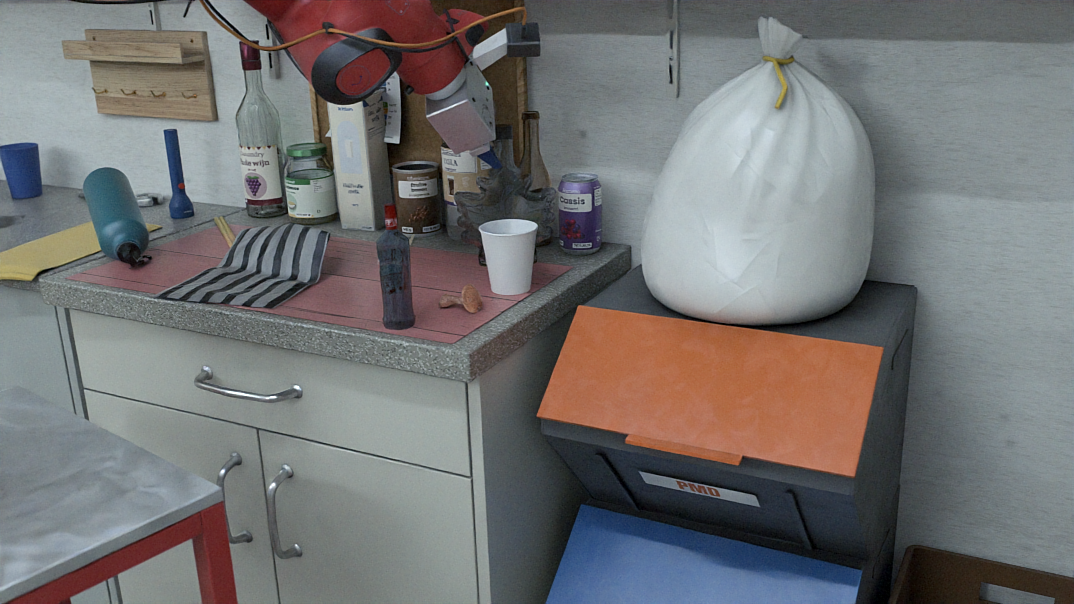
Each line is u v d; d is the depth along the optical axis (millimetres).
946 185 1423
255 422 1503
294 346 1381
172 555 1685
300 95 1875
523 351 1395
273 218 1882
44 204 2078
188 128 2021
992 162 1389
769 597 1364
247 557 1601
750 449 1229
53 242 1794
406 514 1422
